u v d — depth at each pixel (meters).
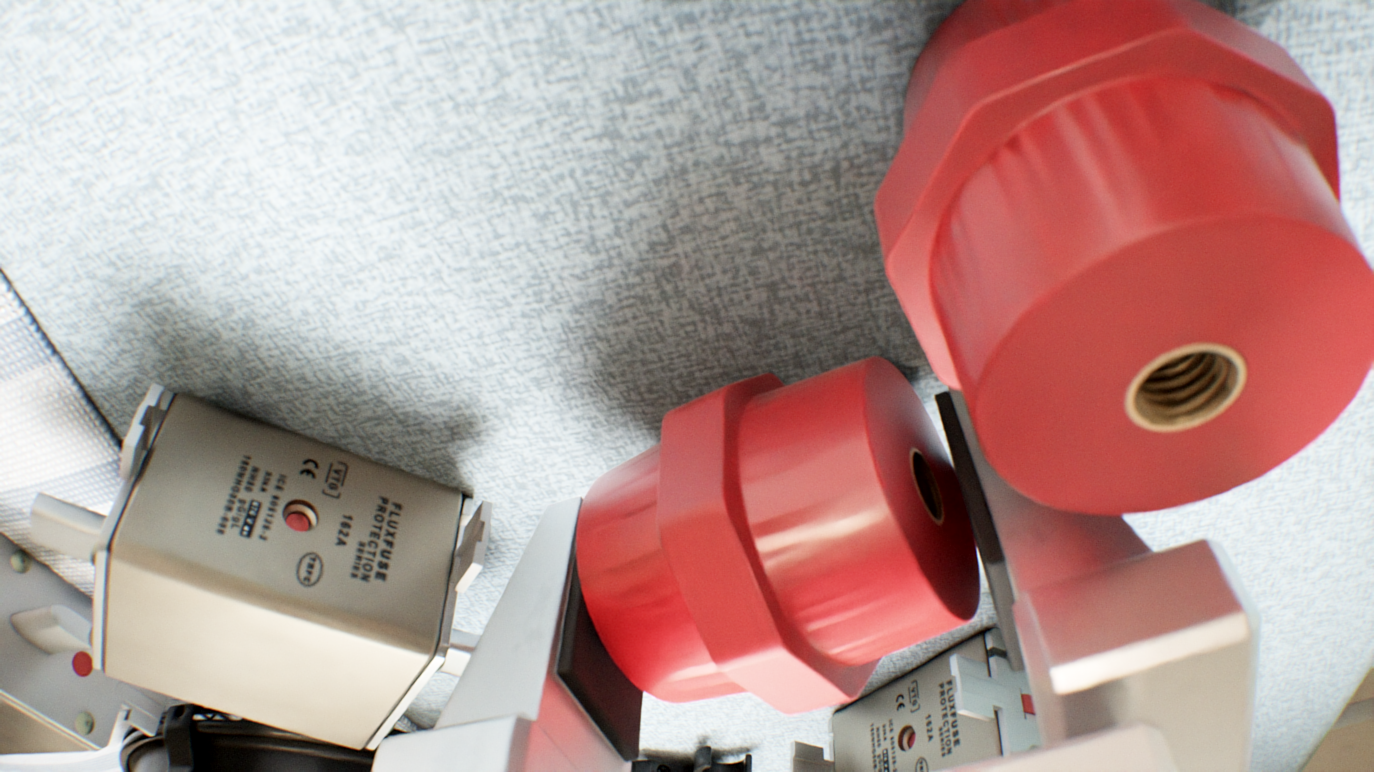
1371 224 0.099
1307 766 0.344
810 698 0.106
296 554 0.124
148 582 0.114
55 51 0.088
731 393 0.109
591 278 0.112
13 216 0.105
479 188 0.103
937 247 0.075
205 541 0.118
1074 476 0.073
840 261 0.109
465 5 0.086
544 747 0.094
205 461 0.124
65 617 0.159
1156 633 0.071
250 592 0.117
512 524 0.152
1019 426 0.069
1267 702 0.205
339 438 0.137
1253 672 0.072
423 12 0.086
